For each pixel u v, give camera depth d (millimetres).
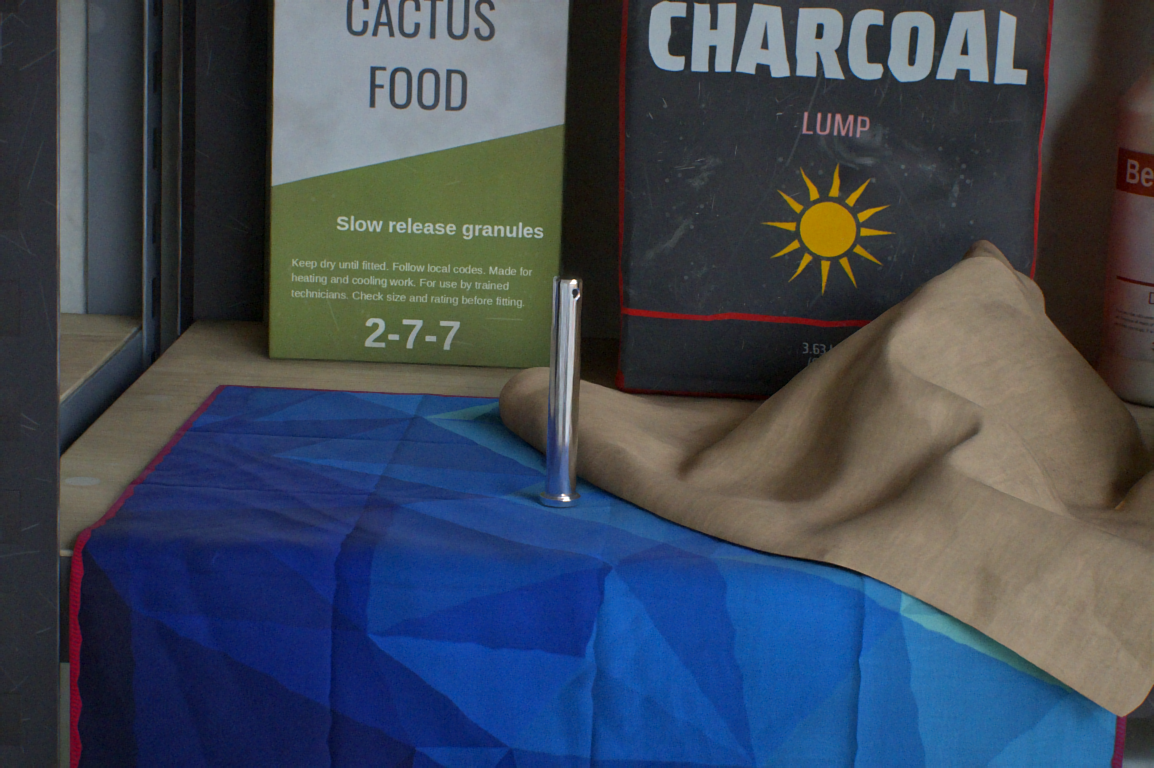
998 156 1308
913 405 1117
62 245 1492
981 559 1036
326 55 1363
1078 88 1447
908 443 1114
